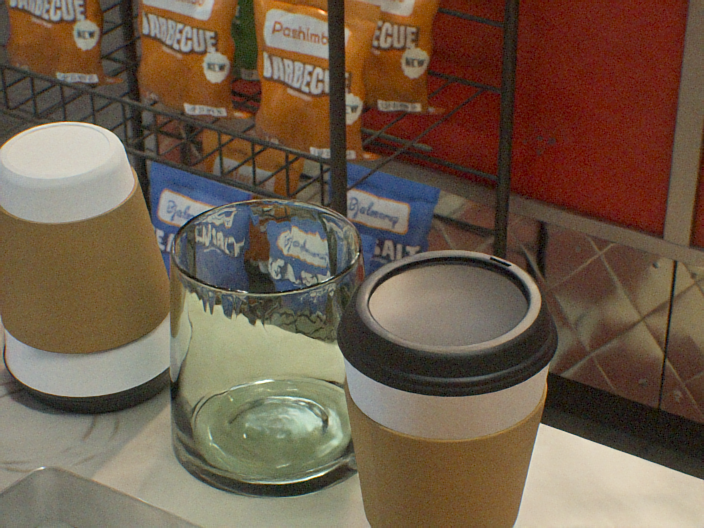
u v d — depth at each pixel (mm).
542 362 567
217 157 1926
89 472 669
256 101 1810
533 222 1951
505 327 566
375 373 562
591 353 2006
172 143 2176
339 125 1561
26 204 645
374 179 1860
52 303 664
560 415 2133
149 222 675
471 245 2014
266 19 1650
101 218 649
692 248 1853
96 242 653
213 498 657
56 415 698
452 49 1889
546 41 1823
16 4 1804
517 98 1879
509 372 559
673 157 1807
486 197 1956
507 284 583
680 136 1790
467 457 575
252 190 1667
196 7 1705
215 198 1841
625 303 1944
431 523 597
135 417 697
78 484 631
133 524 626
